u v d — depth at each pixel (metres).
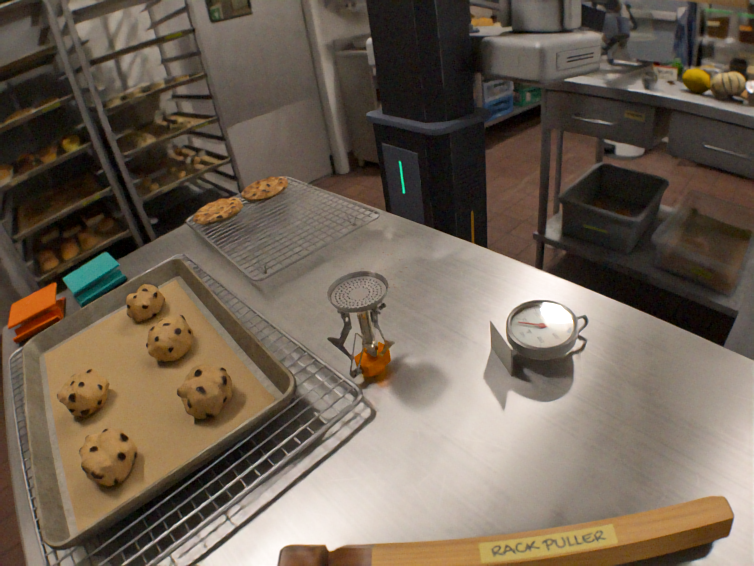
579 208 1.615
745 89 1.054
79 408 0.350
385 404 0.373
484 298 0.468
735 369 0.334
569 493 0.281
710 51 2.517
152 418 0.356
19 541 1.129
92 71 1.840
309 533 0.285
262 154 2.817
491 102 3.106
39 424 0.348
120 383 0.397
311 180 3.177
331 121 3.019
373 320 0.364
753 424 0.287
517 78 0.801
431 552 0.240
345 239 0.611
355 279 0.370
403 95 0.926
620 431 0.313
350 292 0.357
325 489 0.313
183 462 0.316
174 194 2.319
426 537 0.274
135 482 0.303
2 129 1.207
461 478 0.306
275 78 2.653
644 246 1.619
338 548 0.249
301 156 3.036
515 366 0.385
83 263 2.048
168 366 0.409
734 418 0.296
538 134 3.509
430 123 0.907
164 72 2.108
